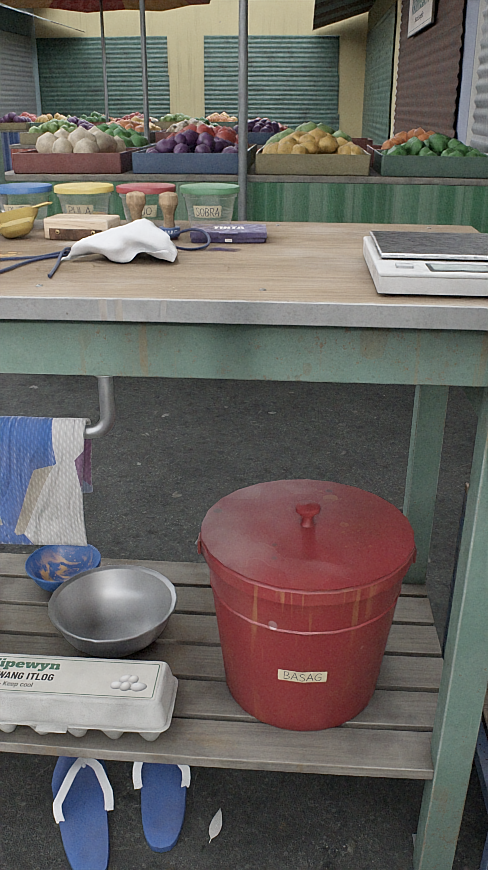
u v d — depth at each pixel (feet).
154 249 2.723
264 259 2.839
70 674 3.239
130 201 3.187
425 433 3.917
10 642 3.804
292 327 2.376
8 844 3.541
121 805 3.758
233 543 3.116
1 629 3.902
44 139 9.429
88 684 3.183
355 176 8.965
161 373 2.472
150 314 2.286
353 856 3.497
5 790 3.831
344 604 2.914
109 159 9.151
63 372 2.497
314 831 3.624
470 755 2.999
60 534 2.743
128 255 2.739
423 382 2.414
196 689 3.508
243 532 3.189
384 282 2.273
